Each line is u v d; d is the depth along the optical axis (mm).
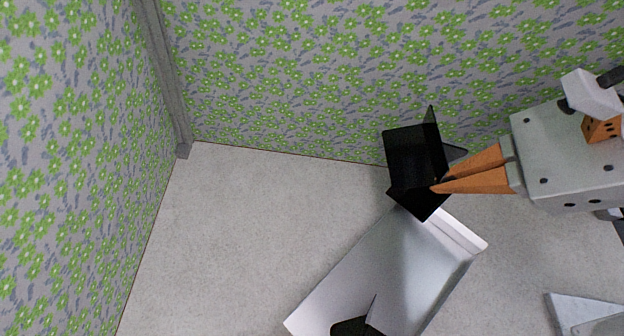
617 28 386
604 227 644
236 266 604
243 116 658
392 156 471
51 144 322
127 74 456
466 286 582
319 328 544
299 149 726
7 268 288
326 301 568
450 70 477
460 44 439
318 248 622
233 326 547
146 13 458
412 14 415
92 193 409
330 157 732
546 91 480
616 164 273
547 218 655
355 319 511
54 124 322
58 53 314
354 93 550
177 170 724
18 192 288
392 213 662
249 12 453
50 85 309
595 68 435
